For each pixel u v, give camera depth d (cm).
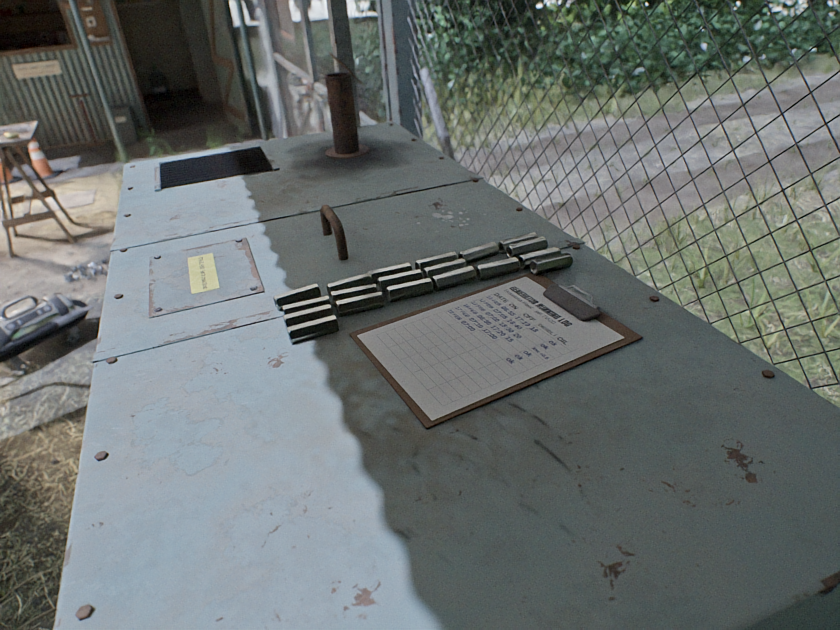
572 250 102.0
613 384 71.0
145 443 67.5
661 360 74.4
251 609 49.4
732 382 69.9
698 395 68.4
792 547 51.1
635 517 54.7
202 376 77.8
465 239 108.6
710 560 50.5
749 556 50.6
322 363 78.5
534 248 100.1
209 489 61.0
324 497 59.1
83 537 56.8
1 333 299.0
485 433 65.3
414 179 138.5
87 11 648.7
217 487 61.1
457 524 55.3
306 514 57.5
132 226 124.7
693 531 53.0
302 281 98.7
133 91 703.7
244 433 67.9
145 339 86.4
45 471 246.2
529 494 57.8
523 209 118.9
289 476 61.8
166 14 882.9
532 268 94.9
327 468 62.4
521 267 97.3
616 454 61.5
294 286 97.4
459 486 59.2
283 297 89.5
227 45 646.1
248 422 69.4
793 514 53.9
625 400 68.5
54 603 194.2
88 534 57.1
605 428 64.8
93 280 395.9
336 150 158.0
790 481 57.1
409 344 80.0
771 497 55.6
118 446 67.4
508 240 101.9
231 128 729.4
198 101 886.4
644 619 46.6
